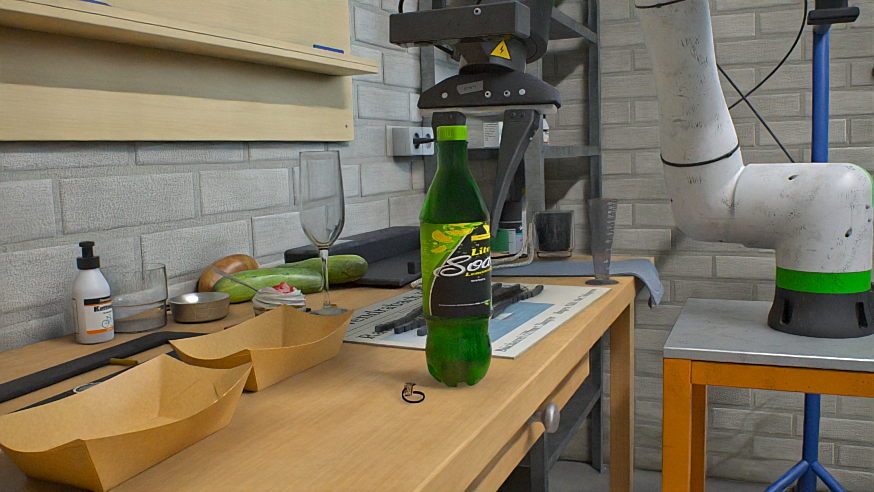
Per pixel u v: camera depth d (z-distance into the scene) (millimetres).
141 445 478
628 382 1393
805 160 2212
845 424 2252
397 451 523
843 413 2253
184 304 952
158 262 1070
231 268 1137
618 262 1335
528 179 1782
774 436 2345
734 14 2247
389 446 533
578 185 2503
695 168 1163
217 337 751
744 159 2283
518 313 948
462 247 637
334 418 594
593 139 2421
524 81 686
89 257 867
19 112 841
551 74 2493
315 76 1402
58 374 716
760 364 1018
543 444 1847
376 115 1660
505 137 684
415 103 1841
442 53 1987
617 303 1072
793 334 1100
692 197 1190
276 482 478
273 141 1316
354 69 1375
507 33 616
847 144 2165
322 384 685
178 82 1074
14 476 494
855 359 963
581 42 2440
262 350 649
